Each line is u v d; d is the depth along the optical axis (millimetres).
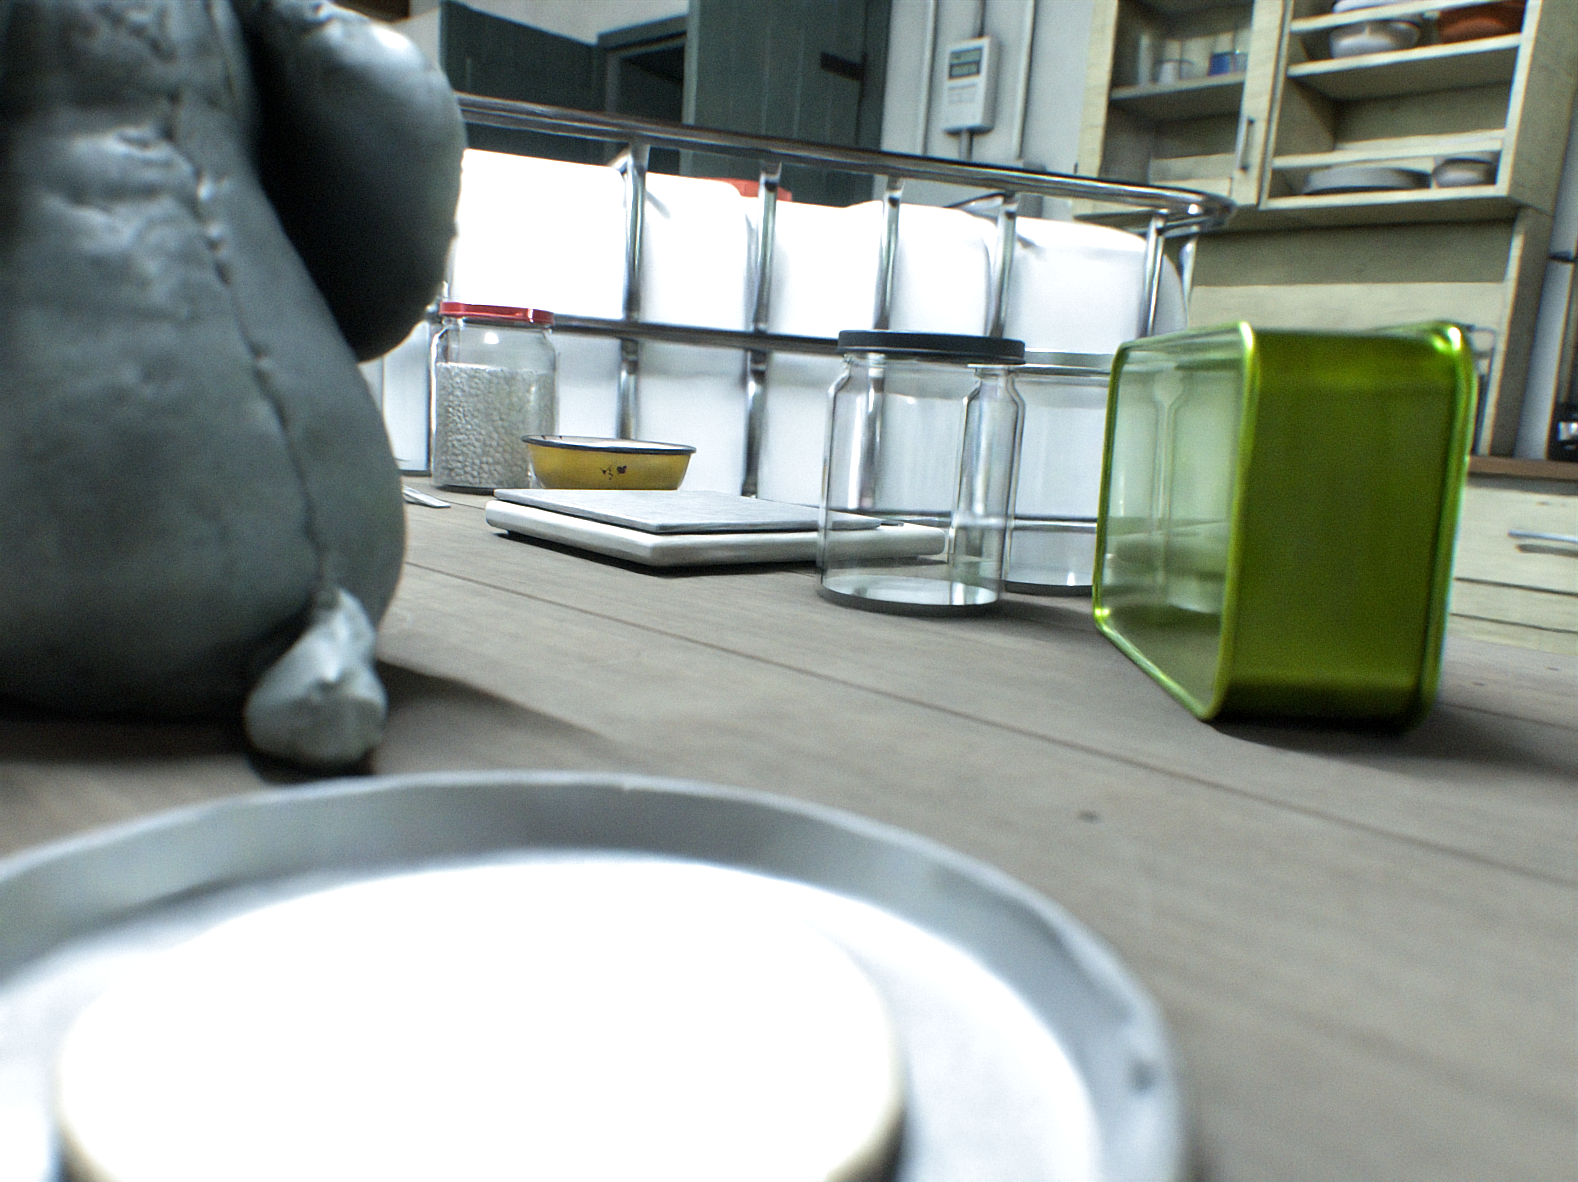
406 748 313
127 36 313
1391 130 2547
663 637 471
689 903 207
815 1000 177
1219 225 1843
